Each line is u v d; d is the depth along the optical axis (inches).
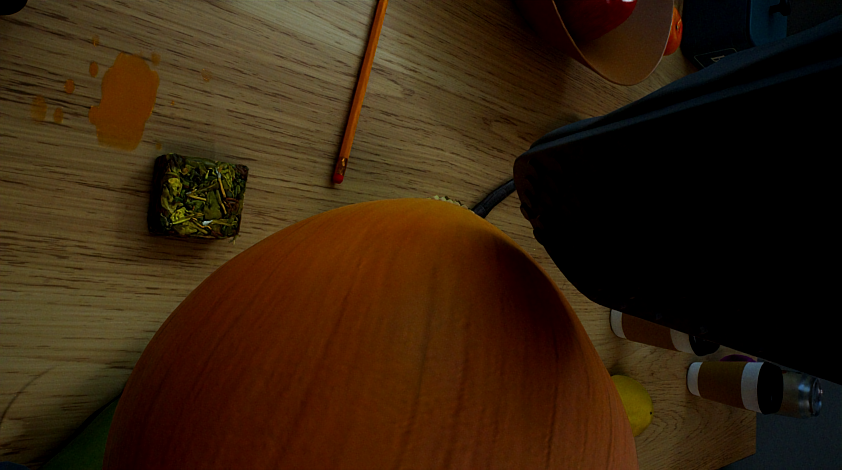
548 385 2.94
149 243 13.81
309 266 3.16
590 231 2.95
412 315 2.90
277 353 2.79
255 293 3.10
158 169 13.81
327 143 17.30
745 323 2.17
